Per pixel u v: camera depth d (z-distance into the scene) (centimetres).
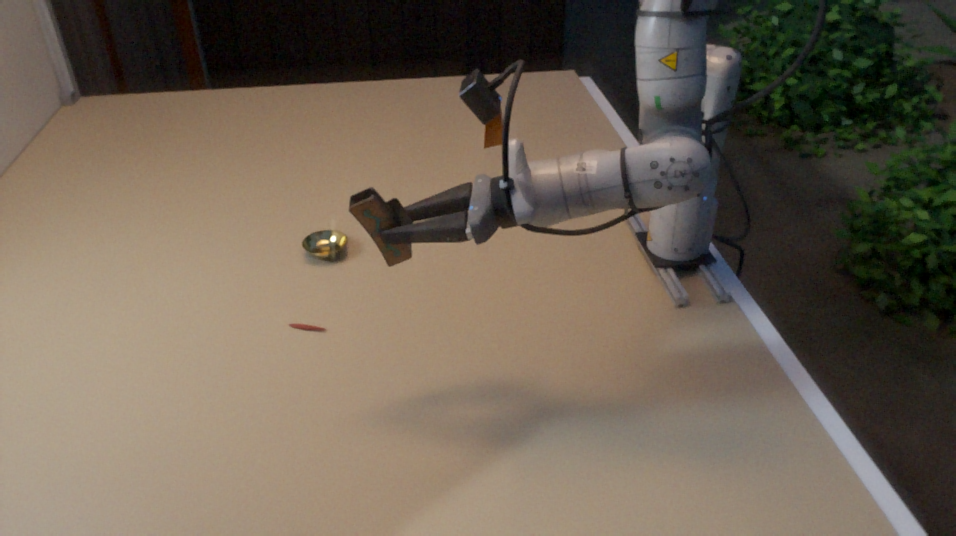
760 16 376.1
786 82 350.5
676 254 118.4
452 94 186.8
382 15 405.8
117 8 304.0
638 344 106.2
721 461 88.4
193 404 97.0
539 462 88.5
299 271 122.3
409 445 90.9
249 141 164.6
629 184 77.4
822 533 80.0
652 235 120.0
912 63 360.2
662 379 100.2
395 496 84.6
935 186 263.3
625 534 80.2
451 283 119.1
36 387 100.0
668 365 102.5
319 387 99.5
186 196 143.9
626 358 103.7
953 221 251.3
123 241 130.5
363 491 85.2
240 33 401.8
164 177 150.6
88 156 159.0
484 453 89.7
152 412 95.9
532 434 92.2
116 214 138.3
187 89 399.7
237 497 84.7
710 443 90.7
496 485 85.7
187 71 401.2
